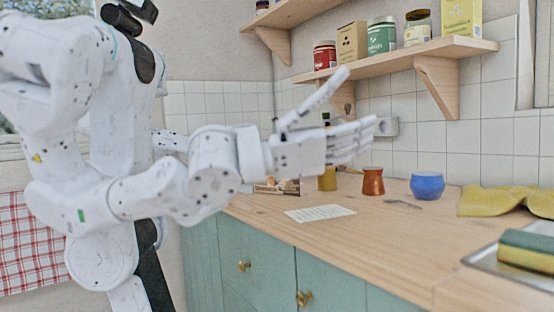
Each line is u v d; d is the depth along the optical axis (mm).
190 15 1521
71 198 563
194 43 1539
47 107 508
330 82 428
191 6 1520
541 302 359
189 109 1538
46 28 497
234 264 1001
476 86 893
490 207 704
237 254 971
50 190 572
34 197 580
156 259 839
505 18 816
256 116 1734
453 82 915
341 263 553
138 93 731
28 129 535
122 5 772
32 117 522
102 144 717
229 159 463
